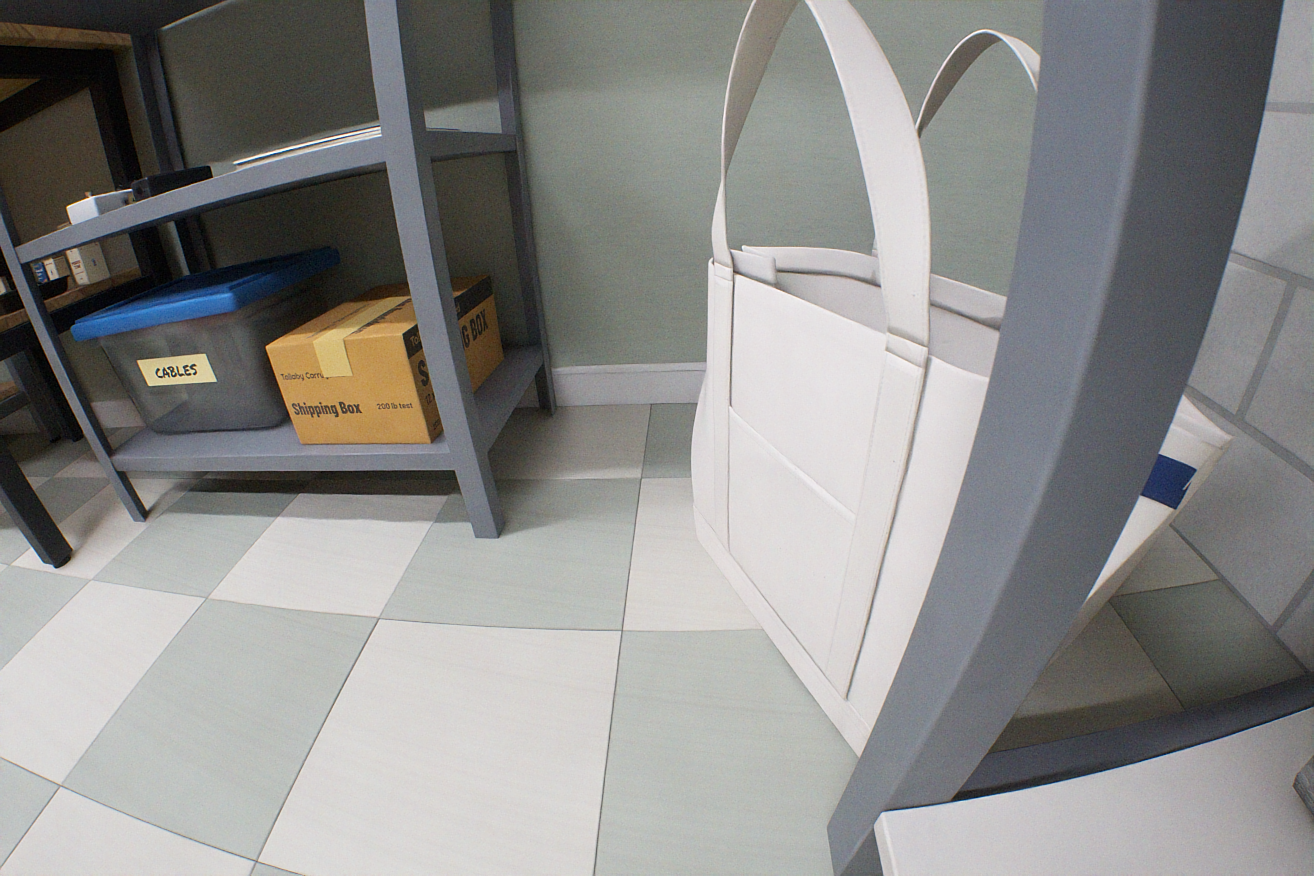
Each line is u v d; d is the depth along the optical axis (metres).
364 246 0.902
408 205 0.491
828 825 0.360
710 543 0.661
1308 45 0.334
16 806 0.304
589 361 1.024
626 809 0.401
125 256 0.880
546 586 0.639
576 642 0.564
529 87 0.767
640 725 0.474
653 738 0.461
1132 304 0.110
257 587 0.622
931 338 0.485
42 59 0.501
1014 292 0.148
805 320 0.371
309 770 0.411
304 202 0.852
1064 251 0.121
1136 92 0.085
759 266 0.562
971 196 0.836
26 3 0.383
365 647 0.549
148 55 0.658
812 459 0.398
